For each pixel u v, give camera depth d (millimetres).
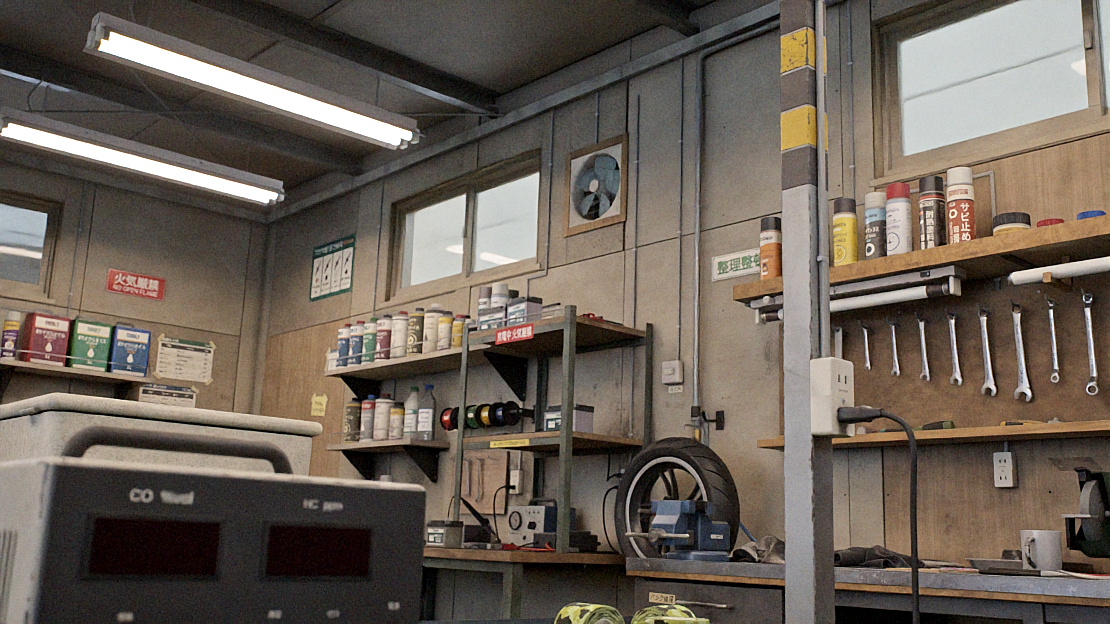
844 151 3218
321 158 5282
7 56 4350
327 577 671
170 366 5583
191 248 5747
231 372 5807
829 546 1185
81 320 5155
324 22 4007
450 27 4009
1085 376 2565
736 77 3598
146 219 5602
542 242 4222
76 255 5331
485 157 4607
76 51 4333
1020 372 2657
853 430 1198
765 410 3280
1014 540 2649
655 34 3943
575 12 3860
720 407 3414
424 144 5001
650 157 3844
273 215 5972
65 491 575
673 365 3552
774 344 3297
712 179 3602
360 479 4920
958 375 2779
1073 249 2521
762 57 3527
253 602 638
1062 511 2575
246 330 5895
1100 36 2784
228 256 5884
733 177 3534
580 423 3463
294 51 4259
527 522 3704
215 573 623
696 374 3461
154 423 1742
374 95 4656
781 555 2527
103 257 5426
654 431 3608
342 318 5287
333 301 5382
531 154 4406
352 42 4151
